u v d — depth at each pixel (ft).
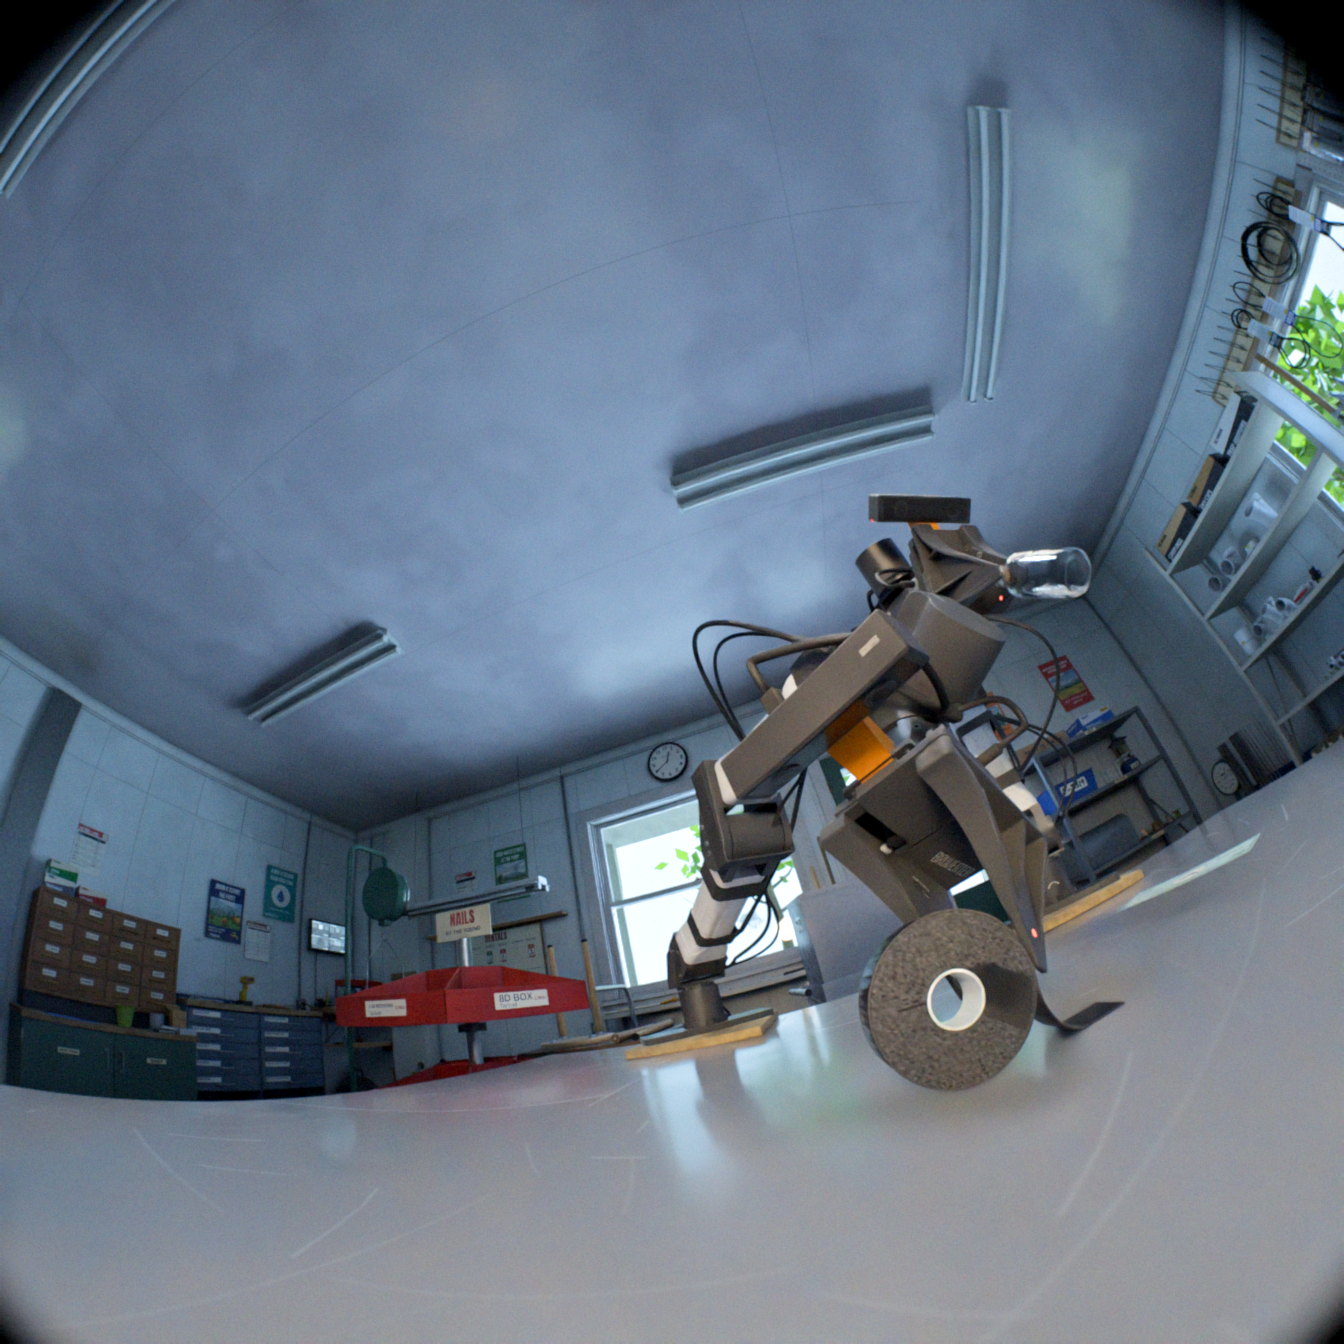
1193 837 1.545
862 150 2.777
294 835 10.715
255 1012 6.777
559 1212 0.403
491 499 5.812
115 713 6.352
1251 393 2.900
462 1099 1.218
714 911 1.859
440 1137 0.762
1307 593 3.223
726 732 11.322
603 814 11.130
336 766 10.013
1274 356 2.689
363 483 5.056
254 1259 0.188
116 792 6.045
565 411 5.058
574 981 3.821
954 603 0.944
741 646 9.637
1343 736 2.896
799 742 0.761
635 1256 0.290
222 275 2.441
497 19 1.368
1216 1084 0.178
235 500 4.520
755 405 5.436
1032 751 1.911
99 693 5.870
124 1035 3.646
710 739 11.353
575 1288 0.238
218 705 7.319
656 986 9.044
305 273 2.846
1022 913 0.593
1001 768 2.055
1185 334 4.013
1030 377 5.228
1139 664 8.637
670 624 8.665
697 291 4.112
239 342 3.086
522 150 2.545
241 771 9.242
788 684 1.339
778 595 8.586
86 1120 0.331
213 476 4.134
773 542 7.494
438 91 1.837
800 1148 0.492
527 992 3.470
